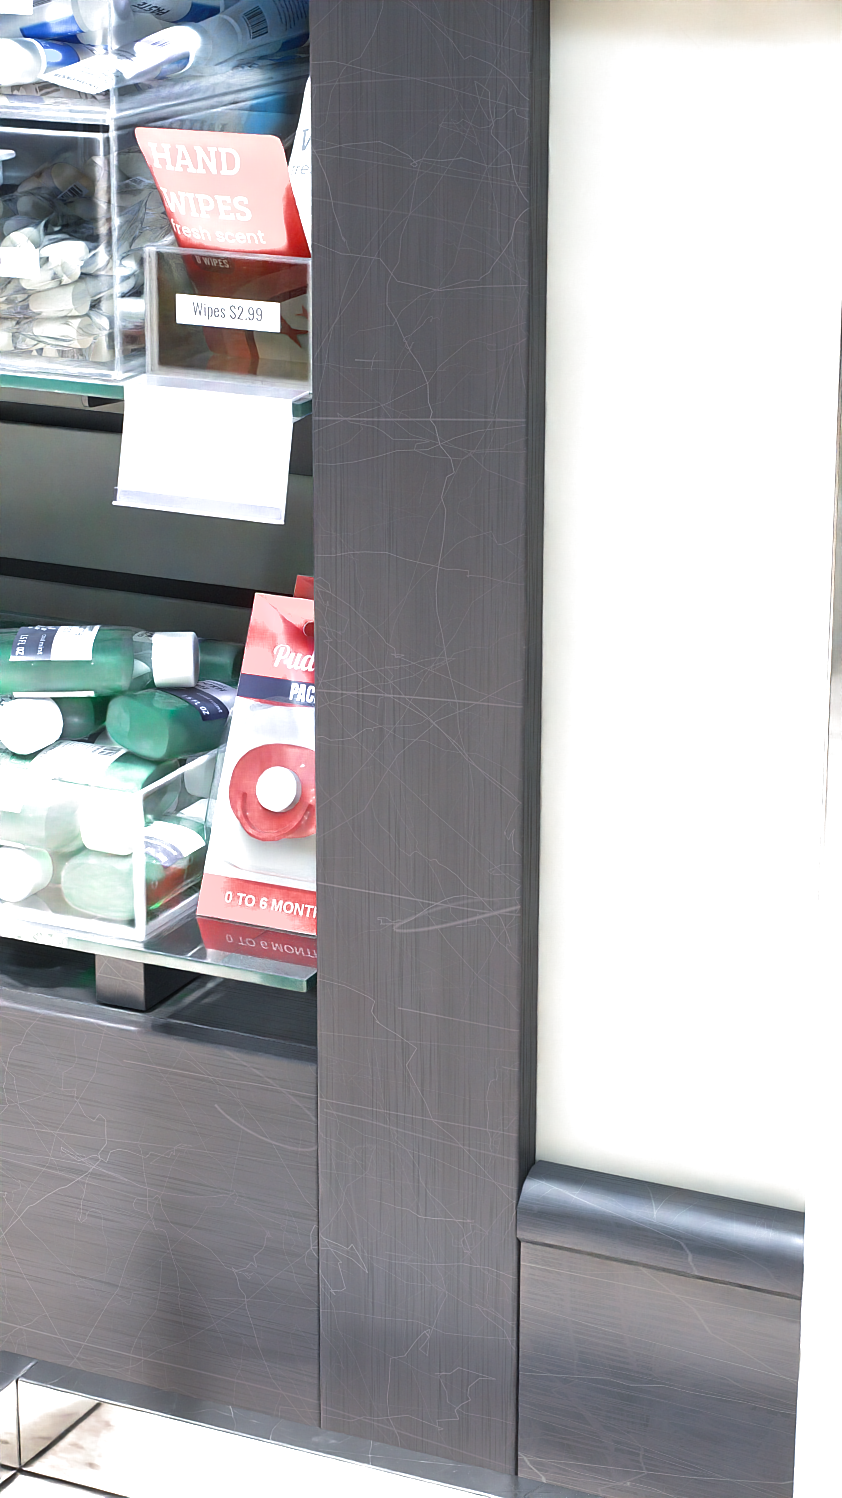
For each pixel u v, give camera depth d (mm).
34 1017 1399
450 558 1253
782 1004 1264
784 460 1204
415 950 1306
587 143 1204
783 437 1202
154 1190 1396
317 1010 1335
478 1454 1359
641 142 1195
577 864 1286
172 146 1259
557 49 1199
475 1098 1313
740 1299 1287
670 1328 1304
